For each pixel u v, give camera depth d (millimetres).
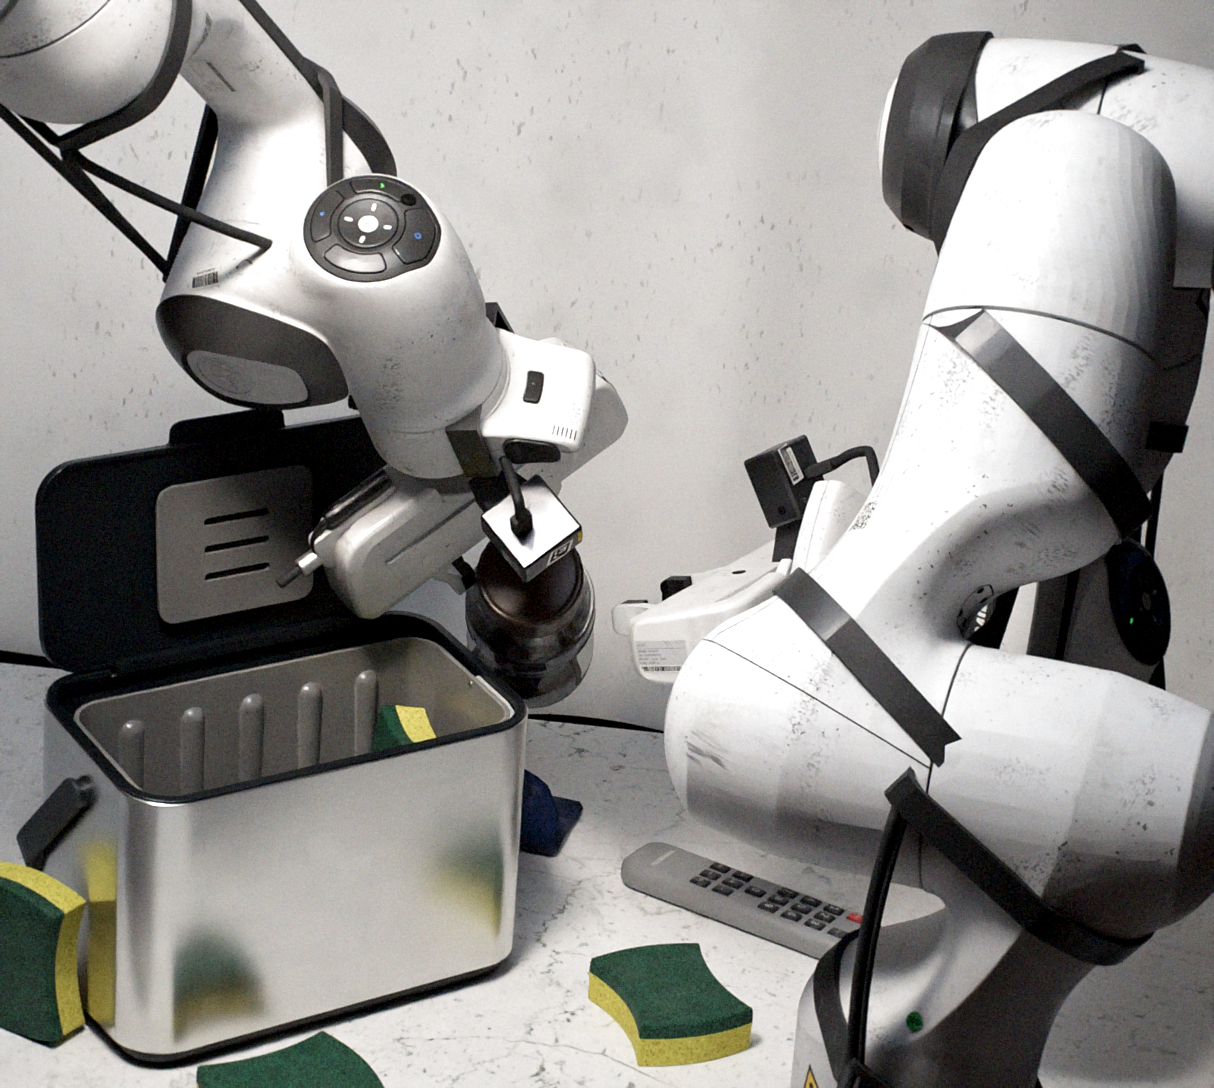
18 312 2132
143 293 2105
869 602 1342
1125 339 1369
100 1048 1750
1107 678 1339
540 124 2036
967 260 1385
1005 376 1353
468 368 1692
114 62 1505
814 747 1333
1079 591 1627
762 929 1914
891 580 1343
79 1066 1731
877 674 1332
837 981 1397
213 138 1749
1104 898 1316
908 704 1326
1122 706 1321
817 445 2114
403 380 1669
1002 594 1446
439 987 1830
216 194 1707
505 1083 1746
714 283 2065
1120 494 1357
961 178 1446
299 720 1841
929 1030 1356
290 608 1844
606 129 2039
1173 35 1985
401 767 1747
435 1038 1785
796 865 2012
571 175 2050
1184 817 1300
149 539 1776
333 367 1672
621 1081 1757
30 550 2196
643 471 2125
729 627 1376
